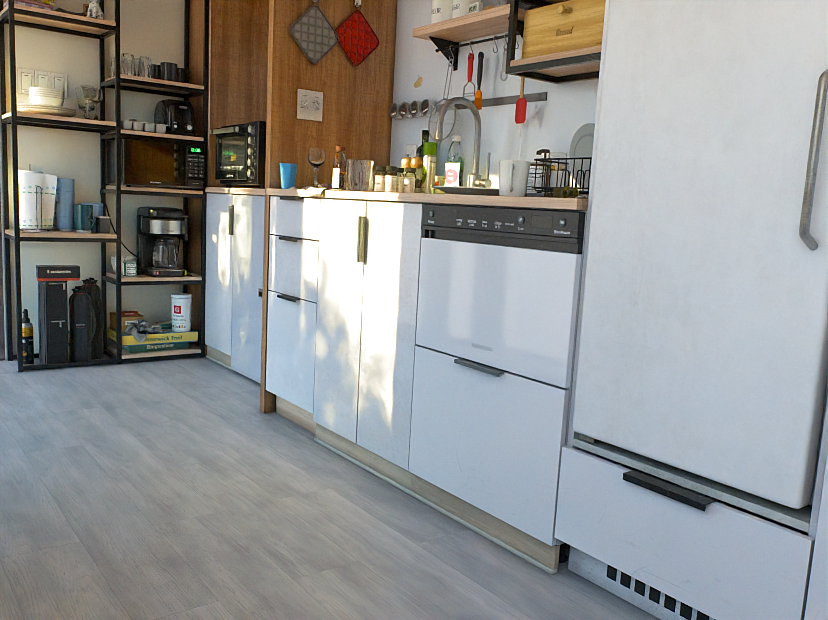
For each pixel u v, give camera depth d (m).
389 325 2.359
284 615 1.616
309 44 2.976
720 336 1.451
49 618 1.558
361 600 1.694
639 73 1.570
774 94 1.345
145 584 1.713
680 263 1.513
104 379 3.534
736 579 1.457
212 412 3.094
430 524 2.119
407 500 2.283
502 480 1.976
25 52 3.659
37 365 3.624
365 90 3.180
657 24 1.530
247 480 2.374
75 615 1.574
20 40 3.638
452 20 2.664
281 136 2.981
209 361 4.035
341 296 2.582
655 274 1.562
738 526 1.448
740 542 1.447
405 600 1.705
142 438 2.721
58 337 3.684
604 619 1.670
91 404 3.114
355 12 3.081
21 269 3.792
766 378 1.382
